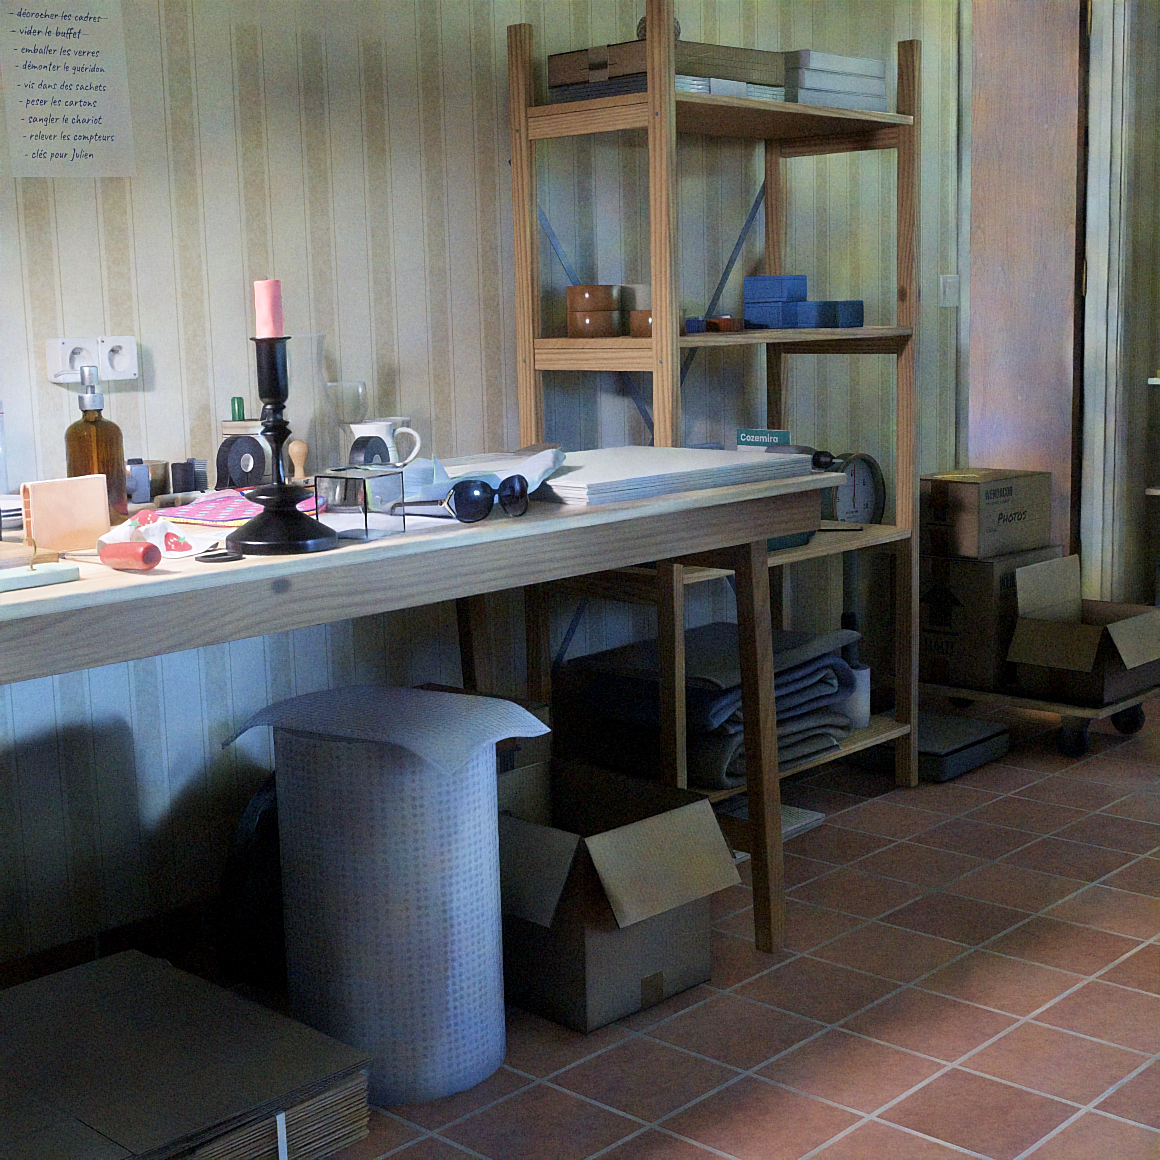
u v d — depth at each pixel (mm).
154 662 2786
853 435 4155
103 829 2745
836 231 4030
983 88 5257
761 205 3817
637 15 3471
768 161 3745
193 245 2767
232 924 2709
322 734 2263
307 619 2007
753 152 3780
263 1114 2078
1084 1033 2462
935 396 4405
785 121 3358
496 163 3229
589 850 2451
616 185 3472
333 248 2971
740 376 3818
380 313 3060
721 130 3507
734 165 3736
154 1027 2280
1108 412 5145
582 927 2474
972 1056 2398
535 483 2388
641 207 3532
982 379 5393
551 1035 2504
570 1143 2180
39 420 2599
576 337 3230
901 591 3659
